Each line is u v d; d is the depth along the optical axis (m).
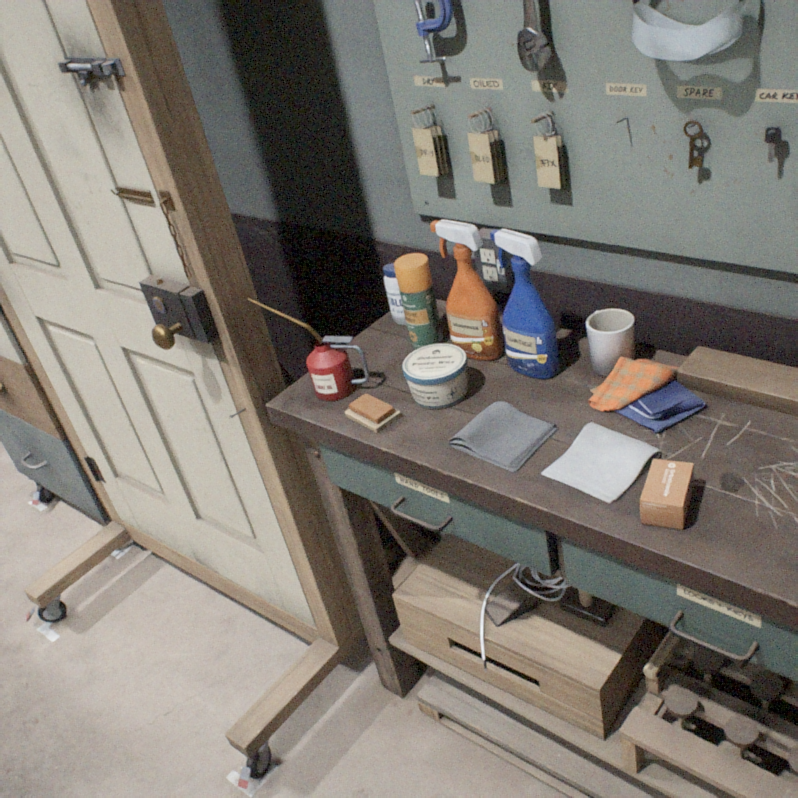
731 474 1.323
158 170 1.471
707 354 1.525
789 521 1.226
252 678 2.304
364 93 1.774
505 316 1.590
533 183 1.608
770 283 1.440
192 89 2.118
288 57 1.853
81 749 2.220
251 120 2.043
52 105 1.578
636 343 1.679
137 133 1.449
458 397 1.589
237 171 2.185
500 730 1.968
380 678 2.182
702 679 1.810
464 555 1.992
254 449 1.824
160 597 2.611
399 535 2.244
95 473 2.535
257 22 1.854
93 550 2.605
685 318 1.576
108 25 1.336
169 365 1.882
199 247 1.533
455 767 1.993
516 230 1.720
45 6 1.427
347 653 2.170
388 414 1.577
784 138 1.278
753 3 1.204
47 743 2.254
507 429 1.495
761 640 1.211
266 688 2.269
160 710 2.274
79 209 1.732
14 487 3.213
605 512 1.306
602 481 1.354
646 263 1.571
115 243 1.717
